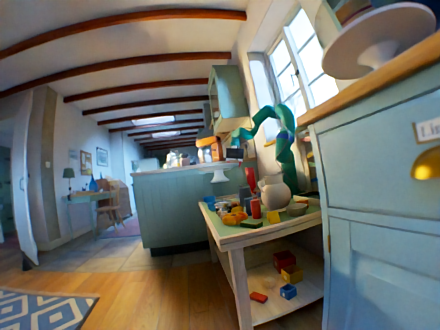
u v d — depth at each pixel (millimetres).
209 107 3865
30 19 873
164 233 1602
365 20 183
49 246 1606
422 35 177
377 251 218
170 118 4620
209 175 1761
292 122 1008
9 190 2530
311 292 595
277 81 1622
